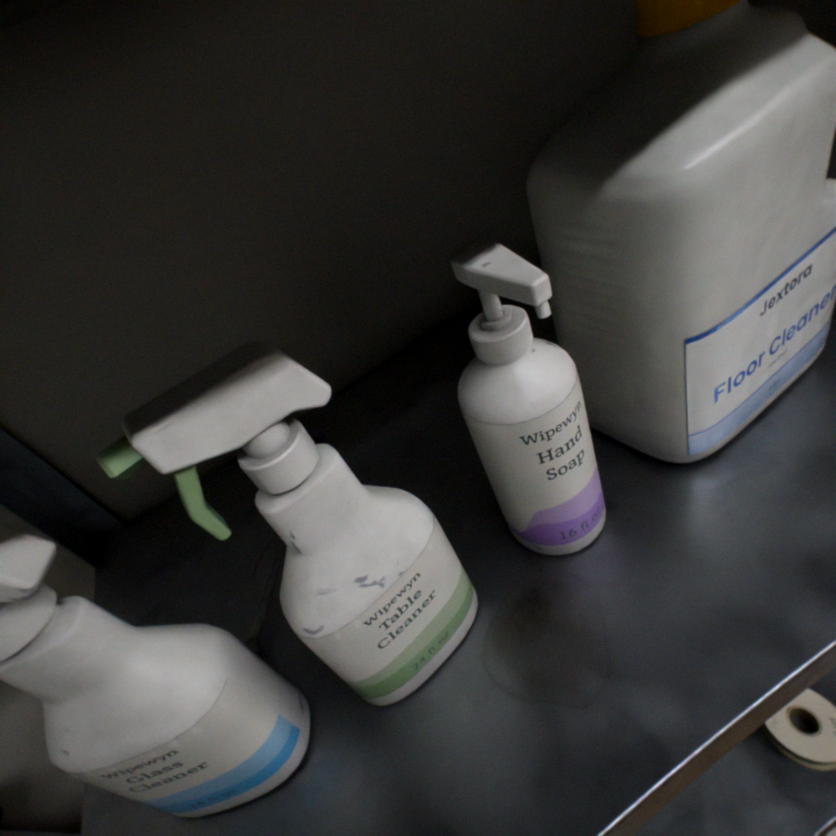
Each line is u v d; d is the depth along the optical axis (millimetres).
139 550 532
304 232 514
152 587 487
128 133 423
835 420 366
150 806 317
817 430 365
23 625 226
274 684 317
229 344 533
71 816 746
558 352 292
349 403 581
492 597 360
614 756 278
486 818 279
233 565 469
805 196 294
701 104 256
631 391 356
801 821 581
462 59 506
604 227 287
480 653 336
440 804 290
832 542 314
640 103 274
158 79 416
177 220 463
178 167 446
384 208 538
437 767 302
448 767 300
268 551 466
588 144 287
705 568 326
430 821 287
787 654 284
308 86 460
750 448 372
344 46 459
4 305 441
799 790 595
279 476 232
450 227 580
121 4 391
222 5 414
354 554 270
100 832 350
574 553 361
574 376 287
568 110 579
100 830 351
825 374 394
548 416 279
